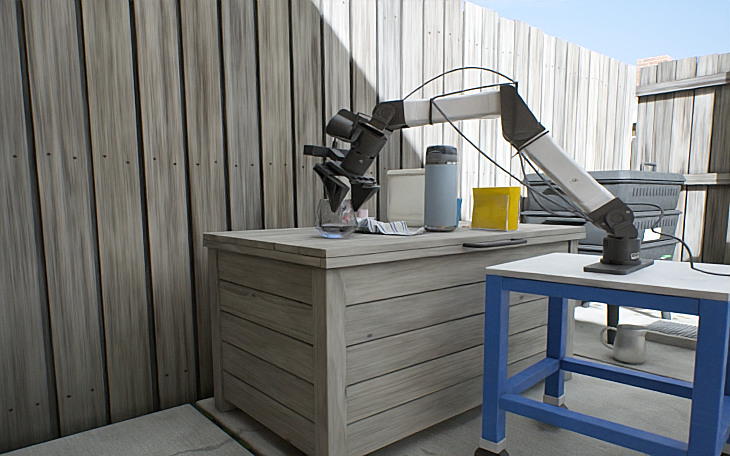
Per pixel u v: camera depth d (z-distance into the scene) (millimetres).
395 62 1746
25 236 1103
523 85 2247
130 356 1270
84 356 1203
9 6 1047
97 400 1231
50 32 1096
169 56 1262
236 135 1396
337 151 1094
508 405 946
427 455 1071
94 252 1209
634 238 917
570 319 1477
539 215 2023
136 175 1240
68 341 1178
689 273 867
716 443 727
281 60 1465
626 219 893
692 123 2819
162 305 1310
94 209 1200
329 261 870
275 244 991
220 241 1181
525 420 1235
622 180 1765
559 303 1160
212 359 1412
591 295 824
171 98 1274
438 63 1887
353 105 1646
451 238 1076
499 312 938
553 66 2388
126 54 1201
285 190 1513
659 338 1871
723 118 2694
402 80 1776
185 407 1319
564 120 2507
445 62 1910
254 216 1455
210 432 1179
